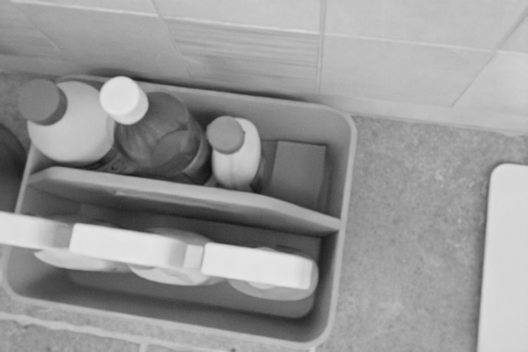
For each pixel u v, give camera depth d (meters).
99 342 0.663
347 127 0.582
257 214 0.526
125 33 0.536
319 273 0.654
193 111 0.643
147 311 0.579
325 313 0.560
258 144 0.557
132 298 0.646
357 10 0.426
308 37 0.482
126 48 0.574
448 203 0.666
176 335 0.658
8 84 0.745
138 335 0.662
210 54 0.554
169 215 0.686
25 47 0.620
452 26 0.428
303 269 0.409
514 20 0.405
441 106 0.601
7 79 0.746
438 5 0.401
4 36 0.596
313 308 0.646
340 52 0.503
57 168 0.493
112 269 0.583
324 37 0.478
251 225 0.649
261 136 0.687
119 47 0.574
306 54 0.518
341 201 0.566
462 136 0.681
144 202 0.575
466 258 0.651
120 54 0.594
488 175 0.669
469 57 0.475
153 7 0.476
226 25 0.484
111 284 0.673
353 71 0.542
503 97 0.550
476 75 0.513
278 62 0.547
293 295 0.514
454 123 0.683
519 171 0.643
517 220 0.631
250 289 0.513
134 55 0.590
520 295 0.614
